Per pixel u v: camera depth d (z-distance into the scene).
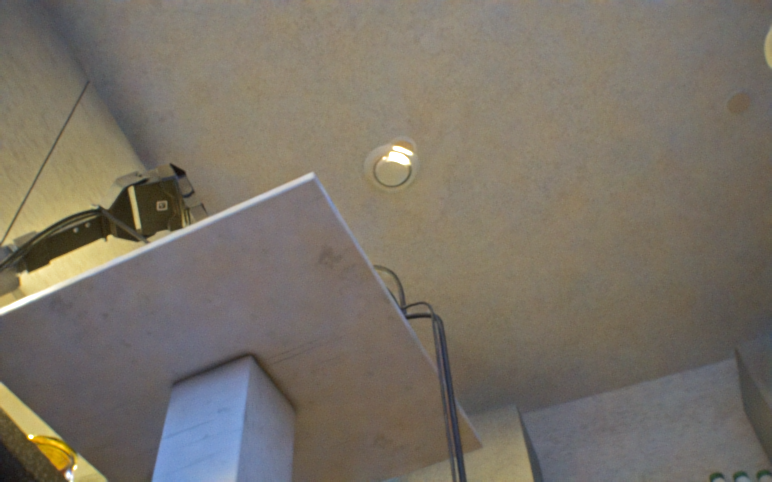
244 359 0.907
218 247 0.826
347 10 2.231
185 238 0.819
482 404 3.147
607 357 3.022
